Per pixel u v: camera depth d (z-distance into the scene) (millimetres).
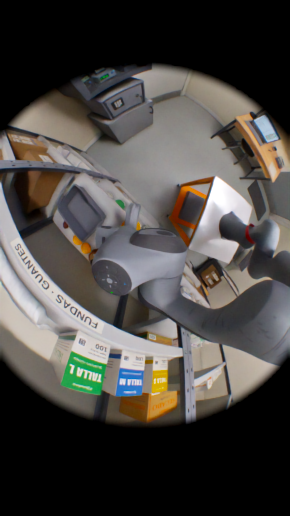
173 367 515
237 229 406
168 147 1061
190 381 108
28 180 263
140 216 982
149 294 224
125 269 159
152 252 187
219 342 92
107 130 710
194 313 175
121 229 273
